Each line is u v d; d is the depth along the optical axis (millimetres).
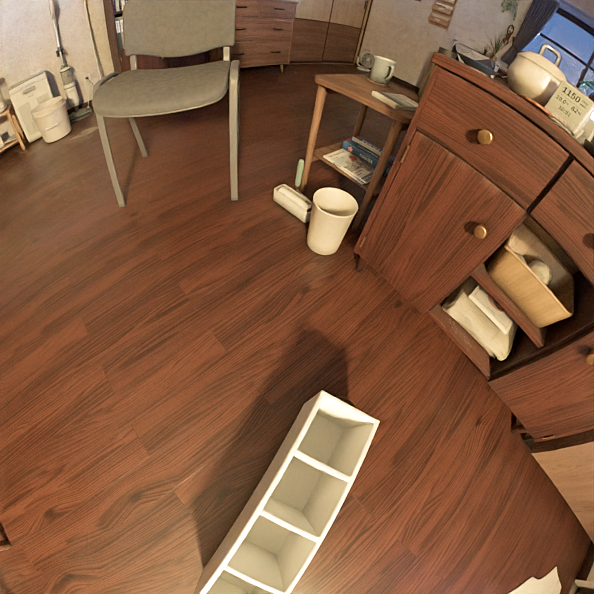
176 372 669
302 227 1000
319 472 570
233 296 810
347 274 905
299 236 972
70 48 1102
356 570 444
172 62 1605
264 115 1550
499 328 610
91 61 1315
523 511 499
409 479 577
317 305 827
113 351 670
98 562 368
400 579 424
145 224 930
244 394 663
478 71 314
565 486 446
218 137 1327
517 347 588
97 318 713
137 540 429
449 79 337
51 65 1094
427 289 667
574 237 301
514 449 619
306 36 2369
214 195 1049
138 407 605
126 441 555
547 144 268
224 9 659
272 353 731
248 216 1000
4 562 249
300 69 2471
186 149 1236
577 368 374
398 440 633
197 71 700
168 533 455
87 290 757
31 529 353
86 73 1365
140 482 509
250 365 706
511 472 578
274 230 975
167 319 744
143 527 451
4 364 574
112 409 589
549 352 439
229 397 654
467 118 360
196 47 776
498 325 572
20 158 1183
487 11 1390
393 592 403
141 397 620
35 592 237
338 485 436
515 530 467
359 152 955
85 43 1157
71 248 836
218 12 668
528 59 265
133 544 421
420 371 745
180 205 1000
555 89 262
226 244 915
